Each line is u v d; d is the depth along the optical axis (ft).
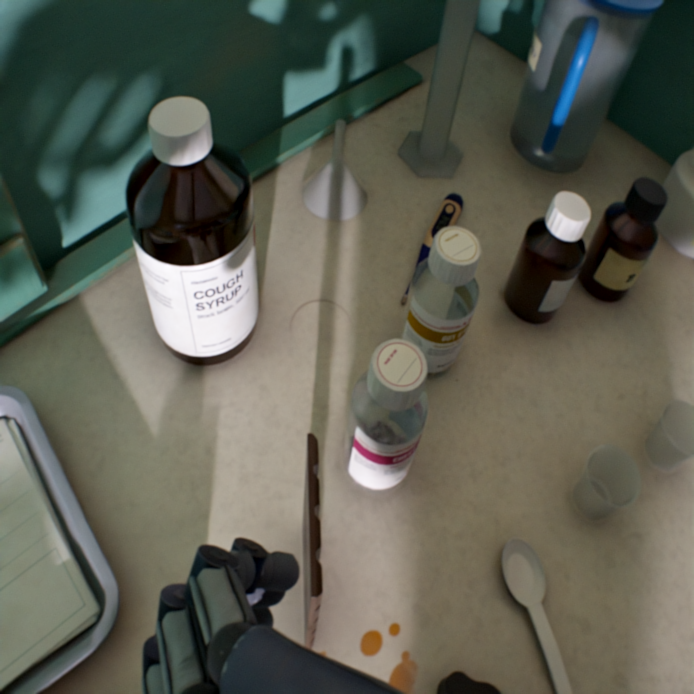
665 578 1.243
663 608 1.207
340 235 1.696
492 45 2.363
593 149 2.050
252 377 1.422
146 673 0.592
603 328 1.609
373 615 1.158
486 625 1.165
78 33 1.228
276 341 1.483
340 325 1.528
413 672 1.106
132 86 1.421
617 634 1.172
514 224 1.793
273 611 1.144
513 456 1.375
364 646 1.123
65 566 1.117
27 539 1.135
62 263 1.509
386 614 1.161
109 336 1.443
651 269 1.755
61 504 1.170
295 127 1.888
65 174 1.422
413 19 2.124
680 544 1.289
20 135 1.264
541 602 1.198
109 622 1.032
